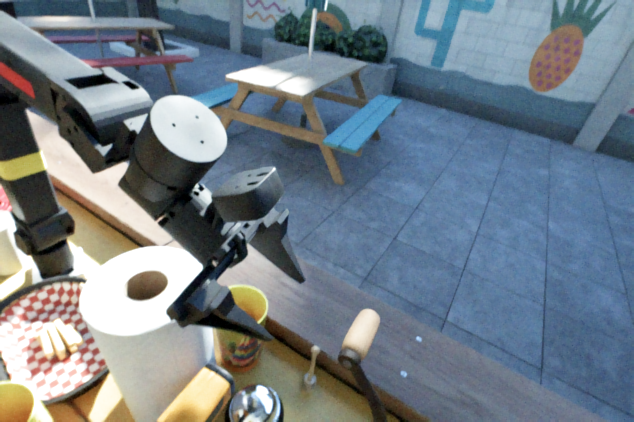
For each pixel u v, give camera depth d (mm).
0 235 565
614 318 2011
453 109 5264
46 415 362
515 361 1685
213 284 280
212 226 298
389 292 1976
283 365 538
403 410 466
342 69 3297
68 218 558
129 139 270
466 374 507
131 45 4824
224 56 6548
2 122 417
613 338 1880
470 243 2463
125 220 704
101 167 281
